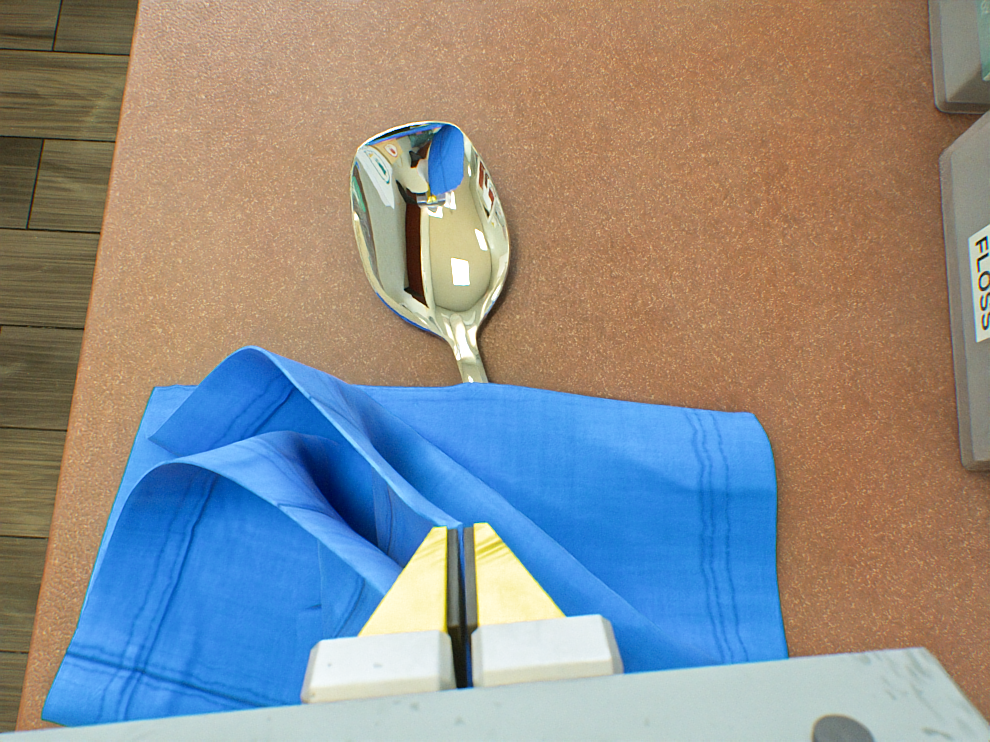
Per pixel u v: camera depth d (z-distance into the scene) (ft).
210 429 0.875
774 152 1.021
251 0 1.074
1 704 3.664
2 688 3.678
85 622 0.866
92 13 4.438
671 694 0.316
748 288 0.982
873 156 1.019
